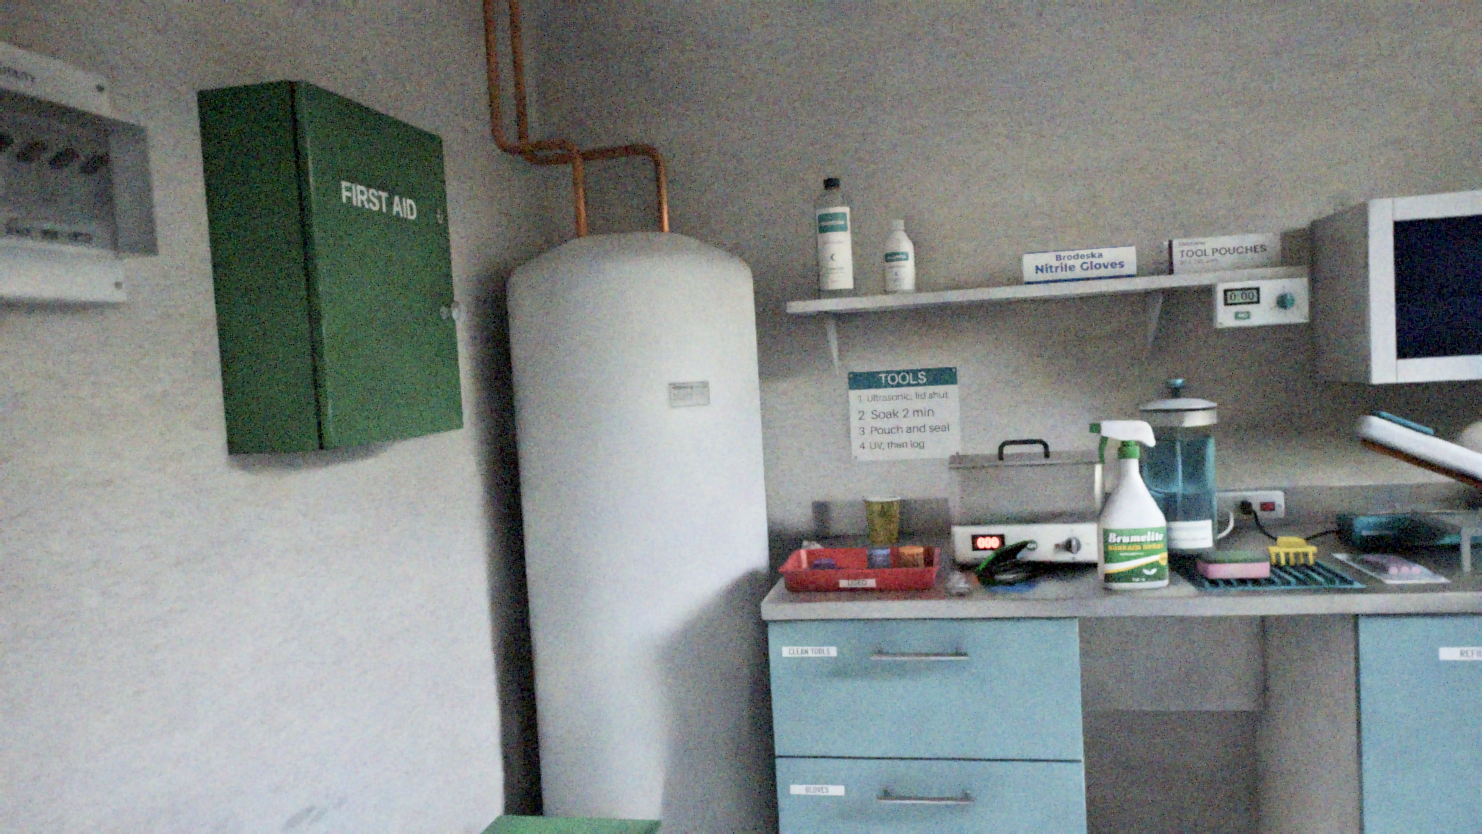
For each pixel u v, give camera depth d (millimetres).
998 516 1876
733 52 2335
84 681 1122
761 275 2357
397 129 1515
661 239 1978
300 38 1550
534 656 2066
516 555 2205
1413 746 1577
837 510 2348
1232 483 2195
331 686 1552
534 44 2422
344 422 1352
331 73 1624
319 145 1326
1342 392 2143
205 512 1312
